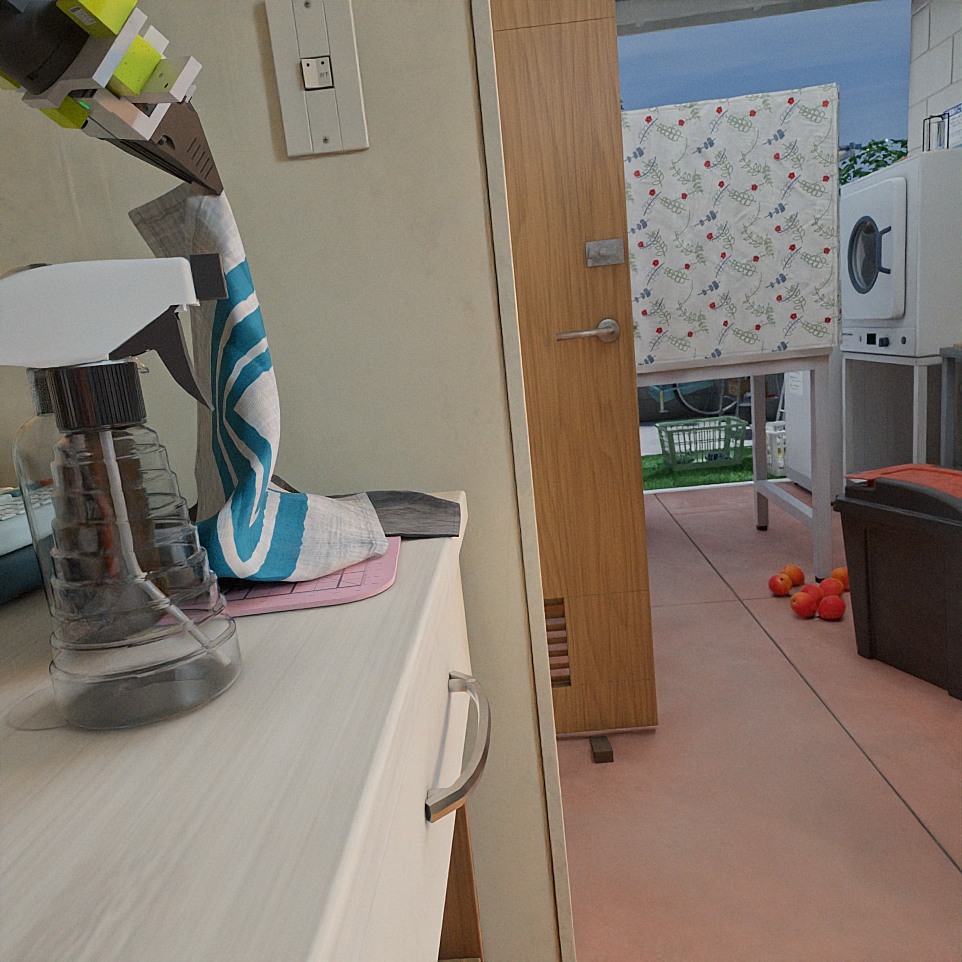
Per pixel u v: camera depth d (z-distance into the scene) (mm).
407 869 339
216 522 404
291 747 269
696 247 2457
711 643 2302
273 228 672
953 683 1867
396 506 590
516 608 733
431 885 395
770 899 1310
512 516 715
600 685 1820
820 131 2365
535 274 1635
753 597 2624
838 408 3508
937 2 3512
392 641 352
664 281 2476
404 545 511
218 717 297
